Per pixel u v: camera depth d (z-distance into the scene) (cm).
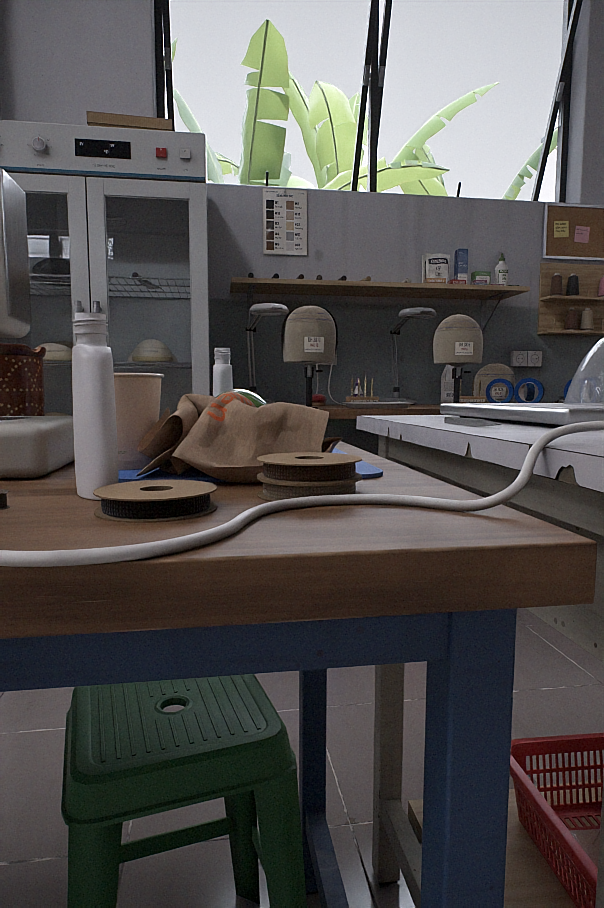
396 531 32.8
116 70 242.9
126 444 54.4
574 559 30.6
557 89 285.1
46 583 26.6
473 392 250.6
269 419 50.3
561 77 282.8
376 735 97.7
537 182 304.4
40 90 239.4
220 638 31.2
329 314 195.6
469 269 275.3
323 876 81.4
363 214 265.0
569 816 90.1
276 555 28.2
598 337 289.1
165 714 72.2
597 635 47.3
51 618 26.8
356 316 269.6
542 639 197.3
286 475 41.1
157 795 61.8
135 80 244.4
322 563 28.5
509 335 281.9
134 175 195.7
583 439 47.5
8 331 57.2
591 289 284.2
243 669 31.6
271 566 28.1
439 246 271.9
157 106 257.9
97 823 59.3
